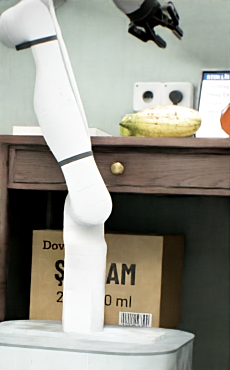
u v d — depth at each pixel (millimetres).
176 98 2906
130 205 3035
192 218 2978
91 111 3059
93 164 2209
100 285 2243
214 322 2971
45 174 2490
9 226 2558
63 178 2476
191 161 2375
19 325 2323
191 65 2957
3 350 2095
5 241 2539
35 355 2074
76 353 2047
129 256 2666
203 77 2808
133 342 2169
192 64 2956
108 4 3027
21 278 2939
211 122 2762
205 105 2782
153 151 2404
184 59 2963
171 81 2978
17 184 2517
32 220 3002
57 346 2072
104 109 3046
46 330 2249
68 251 2245
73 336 2209
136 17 2465
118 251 2676
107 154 2438
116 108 3034
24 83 2869
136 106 2969
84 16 3052
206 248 2969
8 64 2742
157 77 2990
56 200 3015
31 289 2762
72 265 2236
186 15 2955
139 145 2375
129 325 2675
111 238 2680
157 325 2650
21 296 2948
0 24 2193
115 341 2181
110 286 2687
